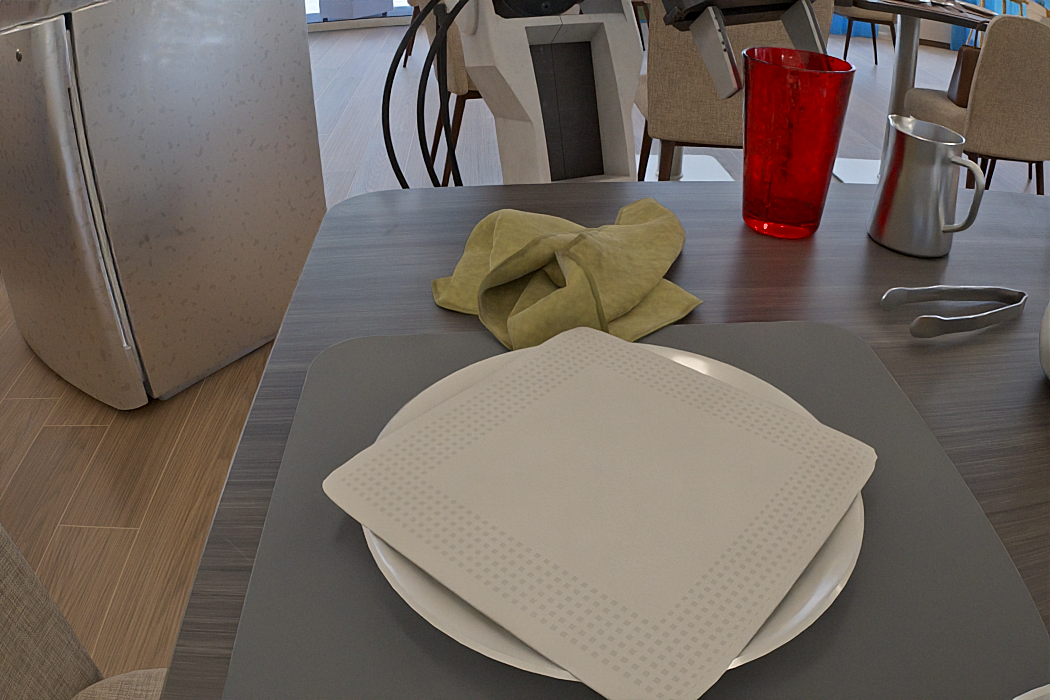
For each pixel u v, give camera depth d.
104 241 1.425
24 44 1.171
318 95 4.051
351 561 0.287
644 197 0.601
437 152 3.103
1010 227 0.566
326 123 3.552
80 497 1.407
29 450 1.528
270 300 1.813
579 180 0.772
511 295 0.453
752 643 0.228
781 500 0.279
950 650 0.235
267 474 0.335
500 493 0.287
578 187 0.620
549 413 0.328
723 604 0.239
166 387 1.642
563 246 0.451
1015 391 0.371
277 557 0.288
